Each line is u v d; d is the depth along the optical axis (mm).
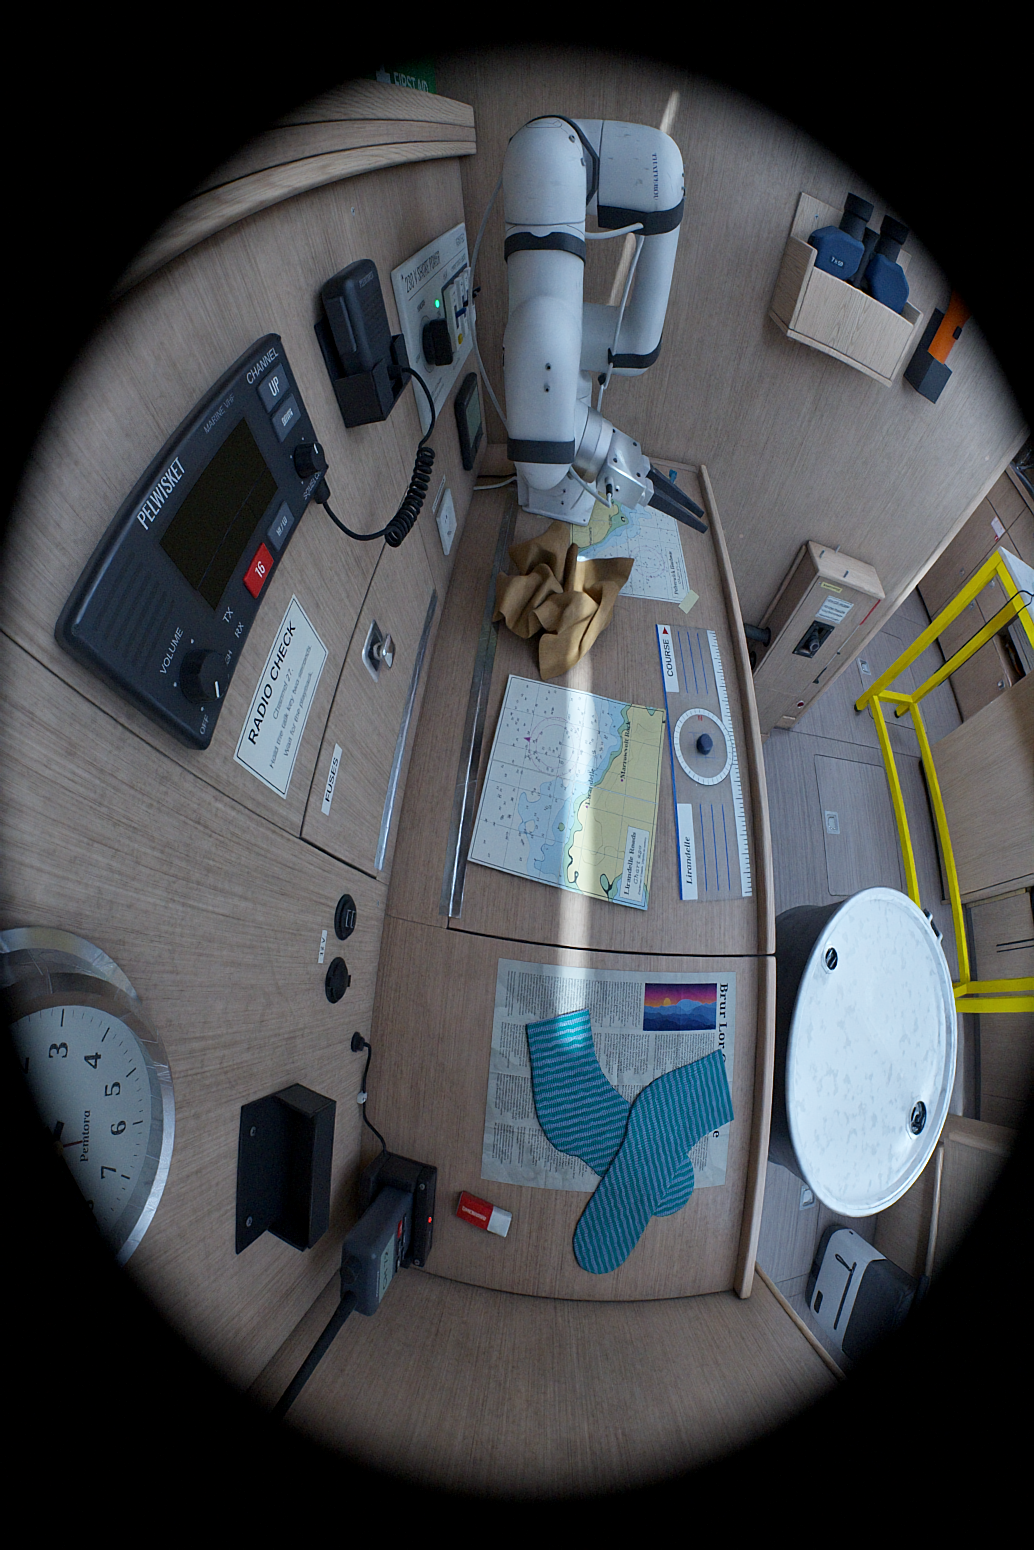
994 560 624
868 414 458
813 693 1195
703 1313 239
